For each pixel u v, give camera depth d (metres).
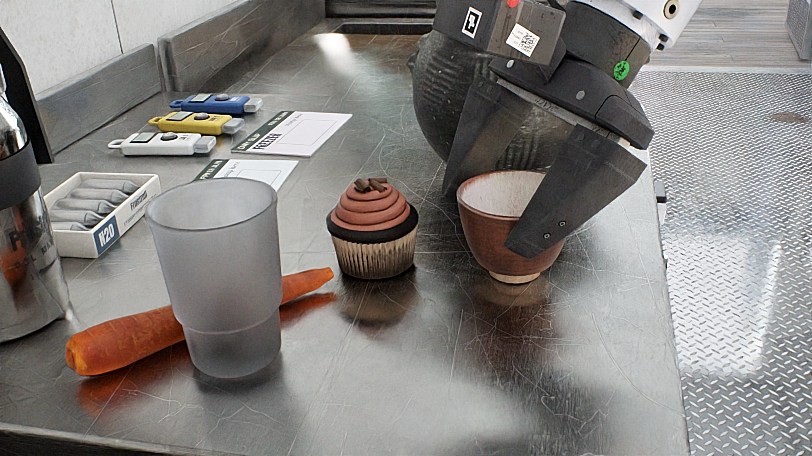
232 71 1.157
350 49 1.237
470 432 0.402
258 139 0.805
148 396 0.439
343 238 0.528
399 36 1.303
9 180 0.459
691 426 1.711
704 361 1.916
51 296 0.503
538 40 0.439
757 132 3.304
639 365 0.446
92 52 0.878
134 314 0.470
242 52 1.186
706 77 4.046
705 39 4.757
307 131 0.821
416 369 0.451
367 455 0.390
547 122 0.602
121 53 0.932
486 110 0.536
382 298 0.522
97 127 0.861
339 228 0.532
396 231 0.530
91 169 0.754
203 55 1.067
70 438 0.413
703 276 2.275
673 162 3.049
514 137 0.606
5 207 0.460
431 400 0.426
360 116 0.865
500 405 0.420
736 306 2.127
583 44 0.471
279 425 0.413
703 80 4.001
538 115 0.599
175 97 0.959
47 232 0.498
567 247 0.575
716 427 1.705
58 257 0.515
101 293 0.543
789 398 1.781
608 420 0.406
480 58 0.600
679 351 1.956
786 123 3.387
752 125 3.382
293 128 0.831
